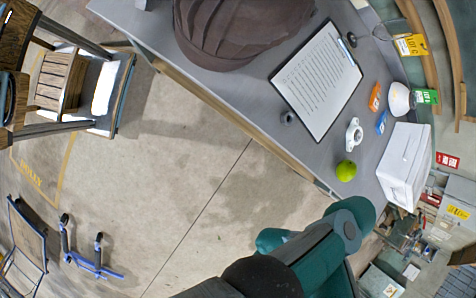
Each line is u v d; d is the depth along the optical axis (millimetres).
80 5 650
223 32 156
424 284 1488
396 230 1725
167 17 269
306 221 1745
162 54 285
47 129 420
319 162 455
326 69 400
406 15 262
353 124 462
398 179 469
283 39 173
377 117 523
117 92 827
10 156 583
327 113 426
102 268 1050
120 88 829
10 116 148
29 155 716
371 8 350
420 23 237
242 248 1542
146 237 1217
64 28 325
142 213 1173
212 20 143
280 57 359
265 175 1440
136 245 1199
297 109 393
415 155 442
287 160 1130
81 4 650
